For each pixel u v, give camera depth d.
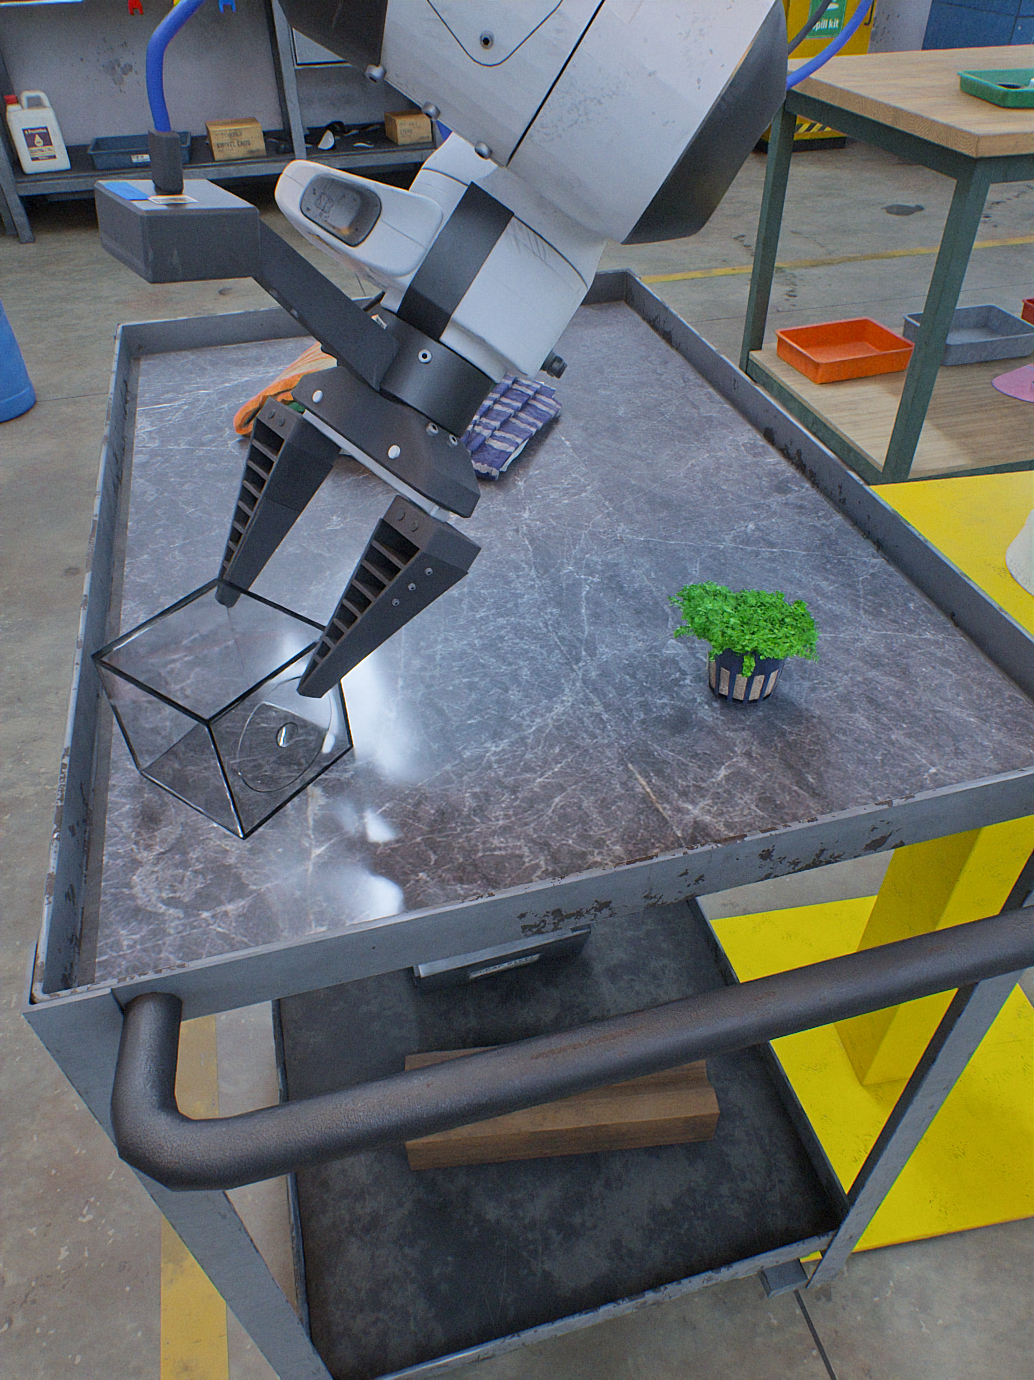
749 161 4.889
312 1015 1.049
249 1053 1.271
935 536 0.803
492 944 0.406
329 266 3.716
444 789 0.467
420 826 0.450
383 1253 0.868
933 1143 1.157
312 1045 1.022
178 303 3.432
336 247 0.390
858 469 2.056
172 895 0.422
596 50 0.285
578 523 0.650
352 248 0.387
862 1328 1.023
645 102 0.293
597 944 1.112
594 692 0.520
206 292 3.514
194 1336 1.025
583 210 0.332
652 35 0.284
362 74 4.526
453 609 0.578
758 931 1.389
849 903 1.423
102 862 0.440
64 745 0.455
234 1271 0.547
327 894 0.421
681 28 0.284
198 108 4.439
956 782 0.466
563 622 0.567
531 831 0.447
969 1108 1.189
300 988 0.390
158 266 0.314
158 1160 0.302
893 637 0.552
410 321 0.396
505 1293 0.843
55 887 0.395
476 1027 1.035
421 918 0.381
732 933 1.387
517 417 0.735
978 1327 1.022
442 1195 0.906
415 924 0.382
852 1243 0.872
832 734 0.492
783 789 0.464
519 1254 0.866
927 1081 0.649
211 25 4.252
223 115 4.483
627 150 0.303
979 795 0.434
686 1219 0.886
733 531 0.640
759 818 0.450
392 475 0.425
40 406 2.797
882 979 0.345
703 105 0.293
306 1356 0.675
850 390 2.246
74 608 2.035
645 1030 0.330
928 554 0.577
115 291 3.540
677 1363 1.002
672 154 0.302
